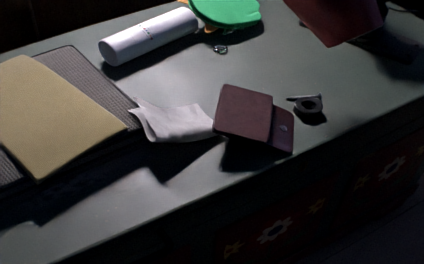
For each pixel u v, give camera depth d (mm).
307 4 596
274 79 758
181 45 816
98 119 620
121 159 639
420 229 1135
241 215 716
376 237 1121
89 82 678
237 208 692
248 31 849
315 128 685
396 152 870
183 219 633
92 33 839
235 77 760
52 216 575
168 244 600
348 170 814
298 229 878
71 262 547
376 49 807
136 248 623
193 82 750
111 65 774
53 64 701
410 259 1077
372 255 1086
